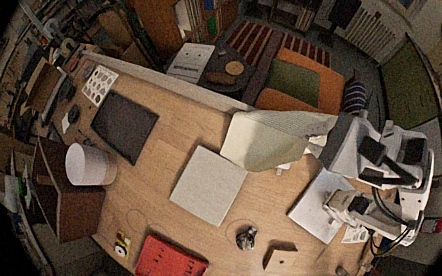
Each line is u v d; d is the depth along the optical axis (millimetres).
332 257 231
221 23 1413
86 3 1640
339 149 66
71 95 387
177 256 245
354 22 1218
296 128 273
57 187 137
